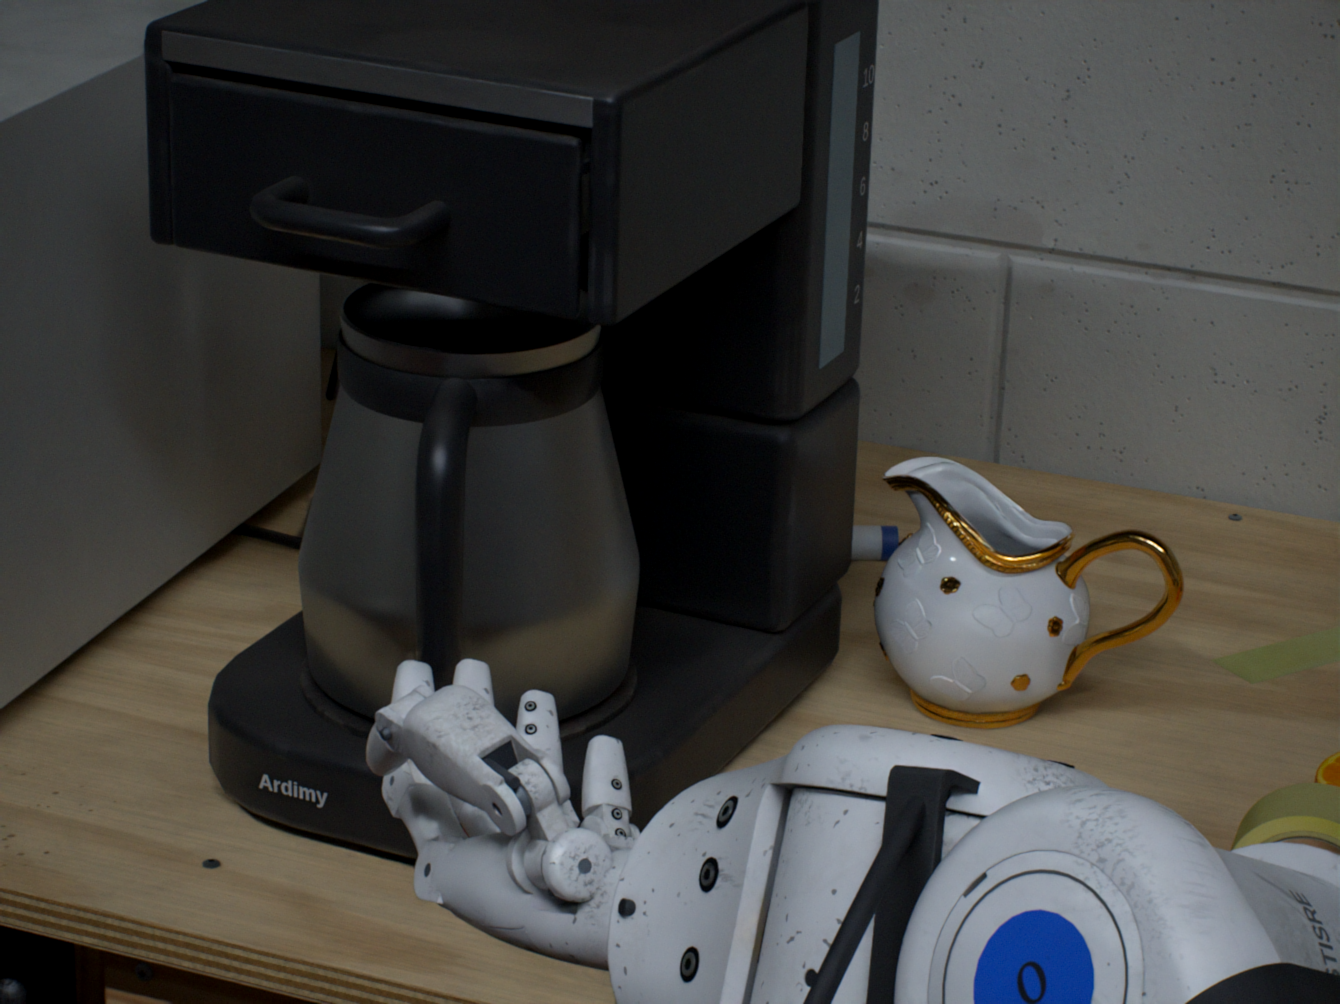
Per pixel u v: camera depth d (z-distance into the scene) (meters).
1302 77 1.627
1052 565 1.441
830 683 1.501
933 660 1.435
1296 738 1.463
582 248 1.413
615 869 0.824
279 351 1.626
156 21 1.259
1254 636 1.562
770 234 1.372
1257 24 1.627
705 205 1.270
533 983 1.251
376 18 1.272
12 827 1.352
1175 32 1.644
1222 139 1.653
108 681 1.481
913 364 1.759
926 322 1.748
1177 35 1.644
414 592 1.307
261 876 1.321
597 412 1.332
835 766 0.729
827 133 1.371
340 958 1.264
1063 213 1.698
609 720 1.358
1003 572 1.433
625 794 0.958
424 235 1.208
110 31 1.481
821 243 1.389
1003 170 1.702
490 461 1.297
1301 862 0.727
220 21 1.260
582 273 1.417
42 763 1.405
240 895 1.306
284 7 1.283
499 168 1.207
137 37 1.473
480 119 1.360
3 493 1.395
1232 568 1.636
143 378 1.497
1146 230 1.684
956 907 0.684
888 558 1.626
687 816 0.793
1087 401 1.728
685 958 0.773
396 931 1.284
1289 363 1.680
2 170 1.353
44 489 1.428
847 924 0.682
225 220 1.266
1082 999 0.656
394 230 1.198
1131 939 0.652
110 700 1.463
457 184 1.217
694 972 0.769
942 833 0.706
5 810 1.366
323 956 1.265
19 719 1.443
